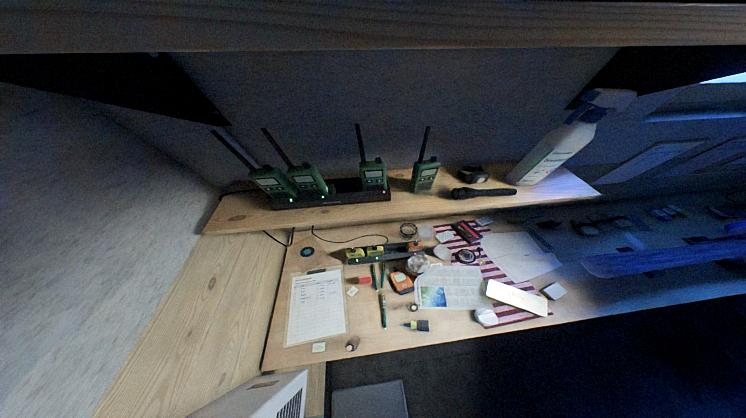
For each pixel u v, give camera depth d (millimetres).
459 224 915
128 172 344
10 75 146
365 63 304
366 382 1135
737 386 1132
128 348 307
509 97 393
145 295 340
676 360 1214
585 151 603
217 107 338
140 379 313
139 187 357
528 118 450
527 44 131
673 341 1283
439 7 108
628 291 726
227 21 103
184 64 277
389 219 913
